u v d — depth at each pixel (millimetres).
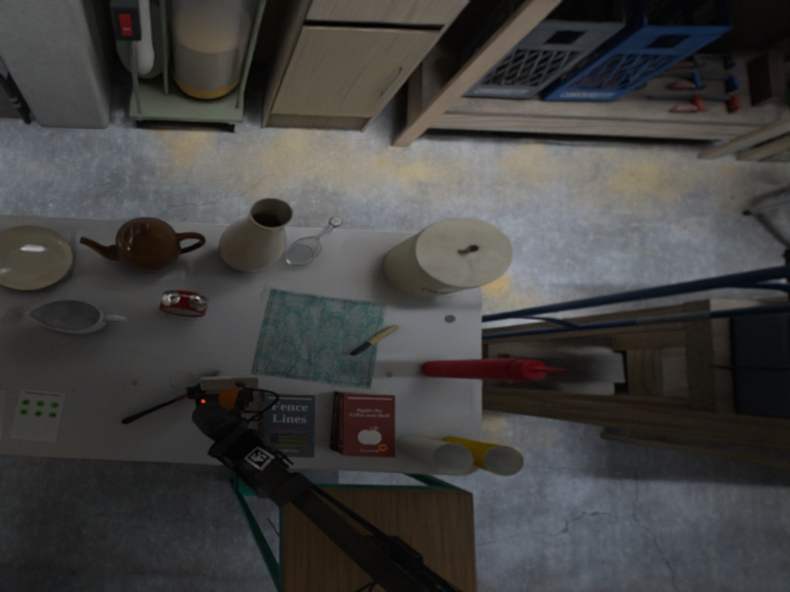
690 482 1304
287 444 554
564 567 1275
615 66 1102
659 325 725
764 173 1417
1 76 1203
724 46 1293
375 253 625
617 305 1367
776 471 1307
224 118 1345
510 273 1379
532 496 1299
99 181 1415
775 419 557
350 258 624
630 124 1278
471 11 1210
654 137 1432
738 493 1300
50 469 1309
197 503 1297
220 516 1293
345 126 1426
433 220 1399
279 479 347
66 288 619
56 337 611
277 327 611
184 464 1310
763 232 1394
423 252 534
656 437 1180
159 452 592
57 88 1230
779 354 594
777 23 1205
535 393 962
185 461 591
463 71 1068
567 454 1313
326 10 948
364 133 1434
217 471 1308
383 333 597
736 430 595
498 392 1072
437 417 598
